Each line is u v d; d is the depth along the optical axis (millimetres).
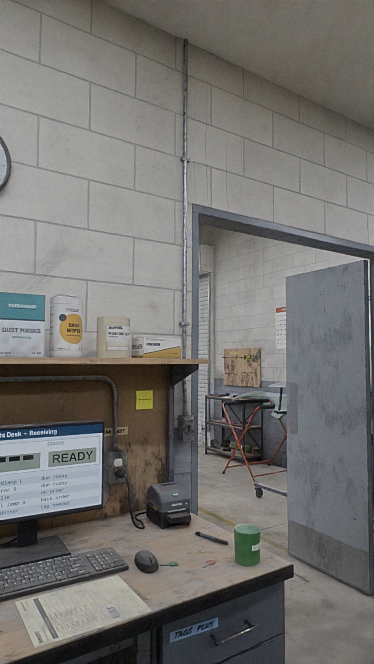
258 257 7054
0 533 1549
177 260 2029
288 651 2361
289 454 3556
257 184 2322
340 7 1905
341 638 2474
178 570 1321
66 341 1500
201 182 2124
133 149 1931
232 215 2220
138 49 1967
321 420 3293
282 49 2163
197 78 2138
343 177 2715
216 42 2117
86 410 1738
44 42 1737
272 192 2379
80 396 1727
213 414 7845
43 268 1695
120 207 1884
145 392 1882
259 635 1302
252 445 7016
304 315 3470
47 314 1696
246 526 1428
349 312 3115
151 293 1947
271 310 6773
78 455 1510
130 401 1843
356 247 2754
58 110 1755
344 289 3157
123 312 1870
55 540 1503
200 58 2154
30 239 1674
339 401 3161
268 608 1326
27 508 1424
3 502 1390
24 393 1614
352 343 3085
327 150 2644
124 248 1886
